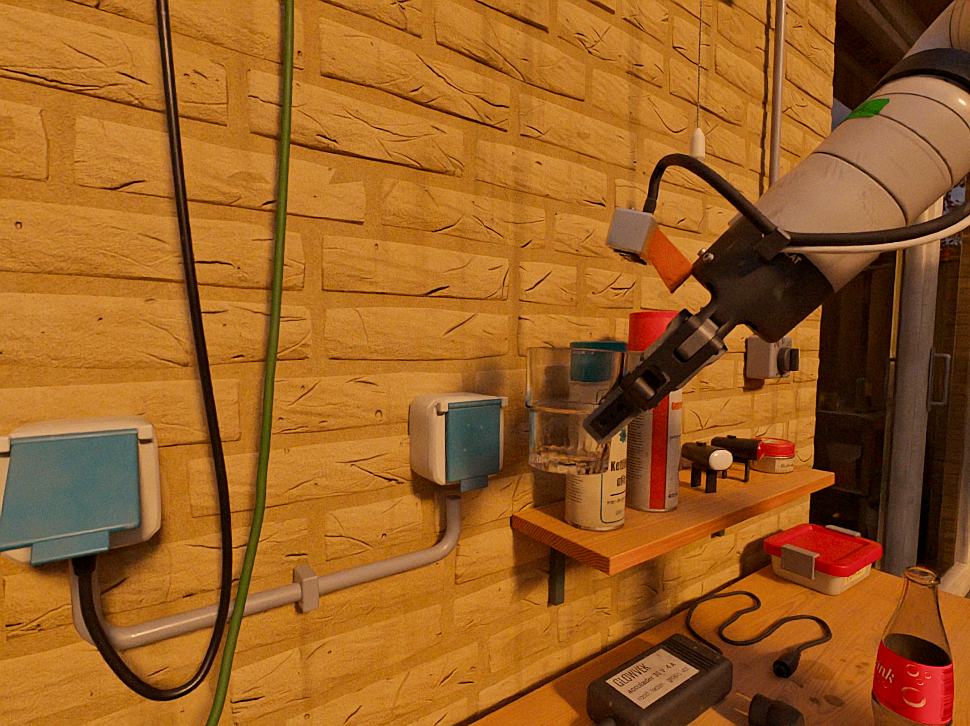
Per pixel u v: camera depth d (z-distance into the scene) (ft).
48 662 1.127
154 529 1.083
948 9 0.912
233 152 1.277
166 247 1.211
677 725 1.661
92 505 0.888
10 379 1.065
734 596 2.617
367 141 1.472
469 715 1.856
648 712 1.605
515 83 1.782
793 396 3.213
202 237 1.250
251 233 1.311
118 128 1.137
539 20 1.809
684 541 1.716
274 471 1.390
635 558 1.562
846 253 0.851
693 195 2.450
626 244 1.012
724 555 2.839
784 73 2.898
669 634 2.278
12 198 1.047
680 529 1.718
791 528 3.050
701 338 0.908
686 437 2.551
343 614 1.533
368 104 1.461
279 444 1.398
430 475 1.517
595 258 2.077
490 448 1.574
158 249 1.202
